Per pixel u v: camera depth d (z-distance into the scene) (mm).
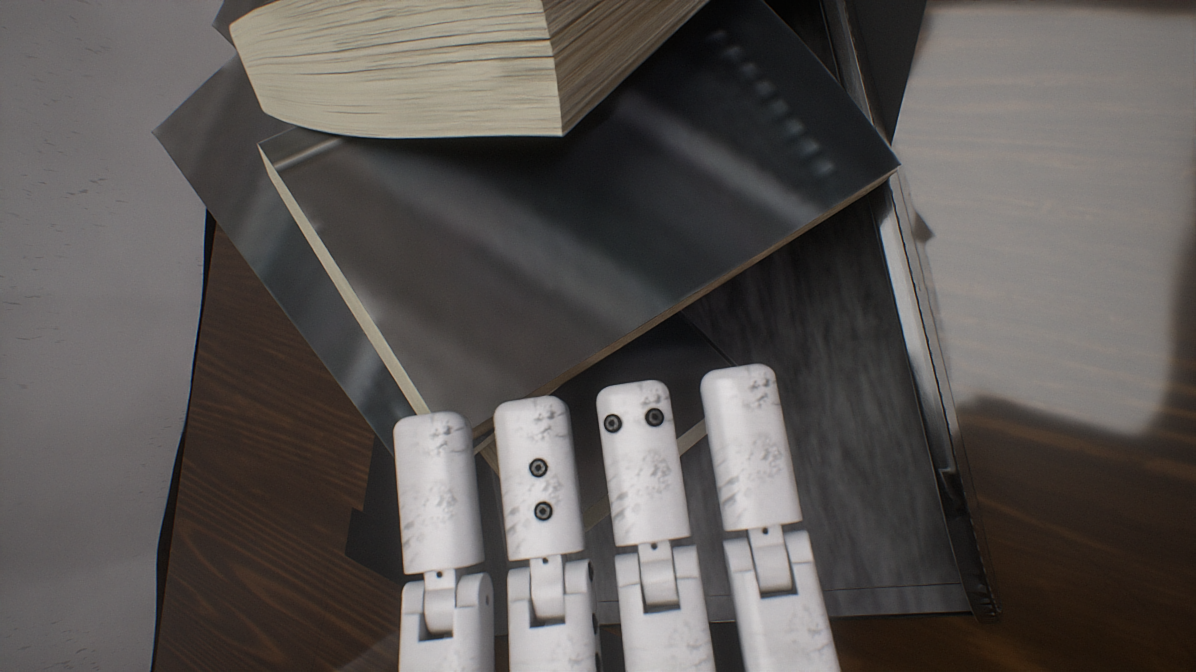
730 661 355
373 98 183
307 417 512
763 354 341
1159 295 273
